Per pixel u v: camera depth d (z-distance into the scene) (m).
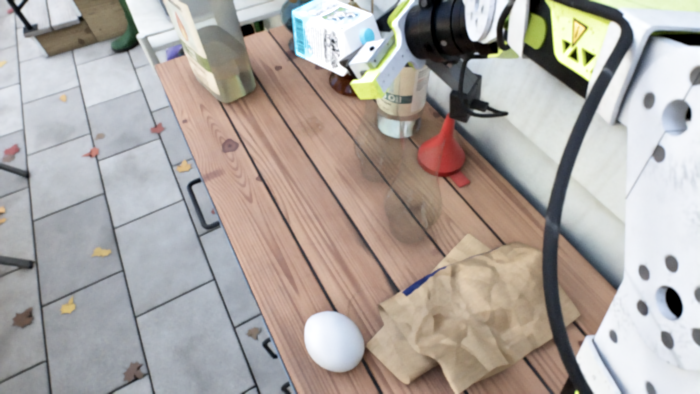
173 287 1.484
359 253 0.566
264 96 0.767
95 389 1.275
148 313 1.426
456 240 0.578
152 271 1.523
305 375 0.470
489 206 0.613
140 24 0.993
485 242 0.576
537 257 0.518
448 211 0.608
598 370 0.173
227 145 0.690
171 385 1.284
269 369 1.314
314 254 0.565
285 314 0.514
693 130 0.119
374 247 0.572
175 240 1.604
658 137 0.133
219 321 1.409
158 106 2.081
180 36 0.698
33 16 2.292
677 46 0.129
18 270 1.524
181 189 1.759
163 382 1.289
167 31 0.924
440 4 0.370
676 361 0.131
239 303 1.448
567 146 0.130
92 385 1.282
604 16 0.150
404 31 0.400
